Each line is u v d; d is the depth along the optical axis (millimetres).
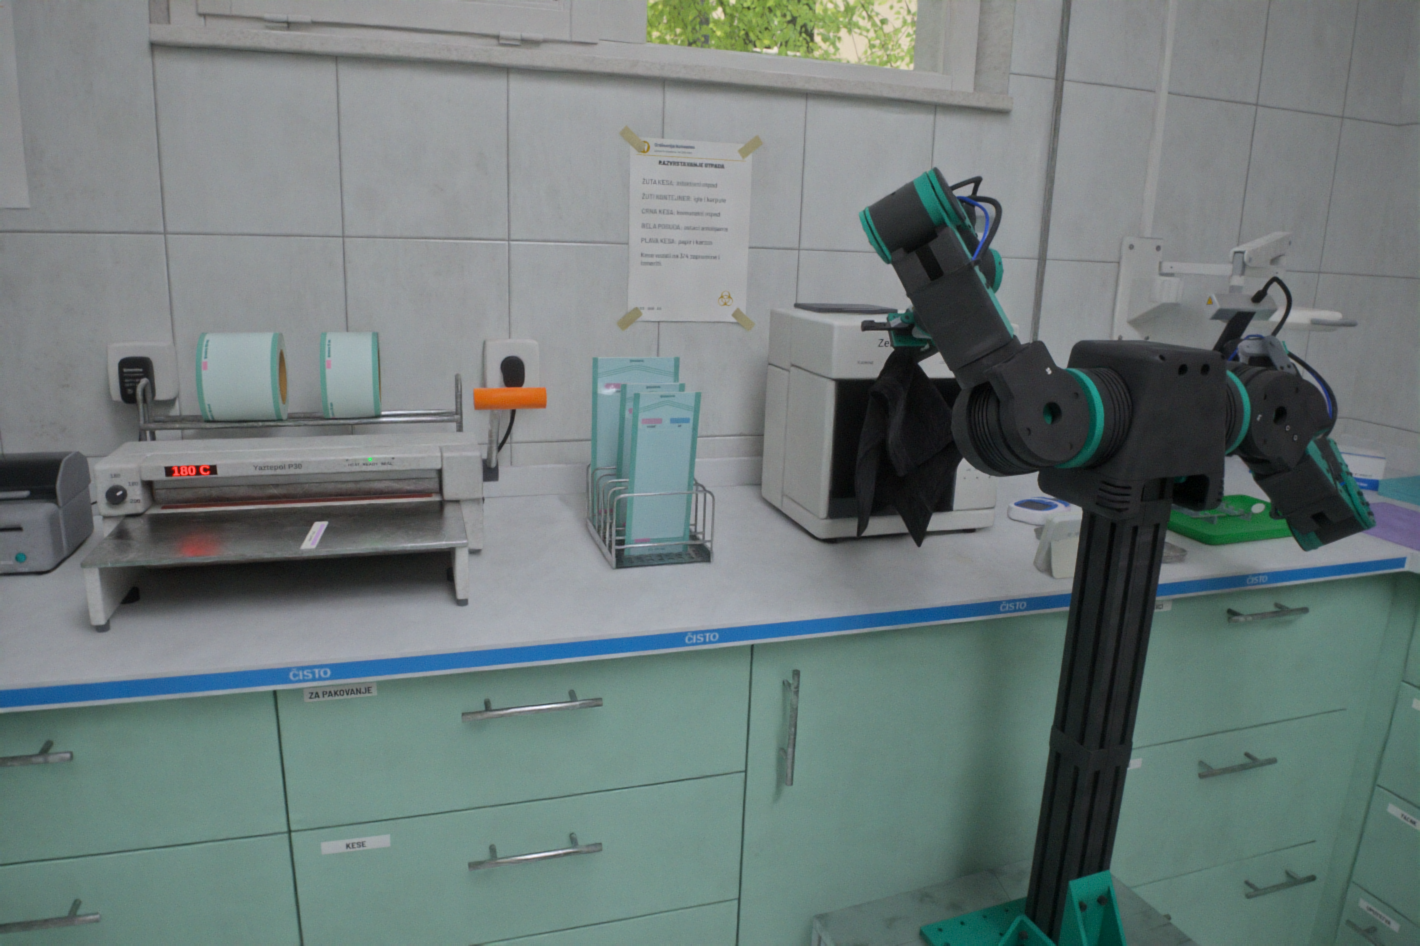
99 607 967
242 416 1251
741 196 1577
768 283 1630
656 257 1558
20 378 1319
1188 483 984
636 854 1160
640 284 1561
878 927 1194
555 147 1471
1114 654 984
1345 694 1505
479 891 1106
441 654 983
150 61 1278
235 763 983
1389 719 1507
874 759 1237
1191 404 891
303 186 1376
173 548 1002
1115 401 877
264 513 1139
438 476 1255
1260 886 1556
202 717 961
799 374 1400
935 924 1188
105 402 1361
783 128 1574
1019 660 1273
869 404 1232
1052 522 1250
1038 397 848
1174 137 1812
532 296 1515
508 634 1024
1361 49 1904
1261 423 953
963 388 887
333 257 1411
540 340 1535
